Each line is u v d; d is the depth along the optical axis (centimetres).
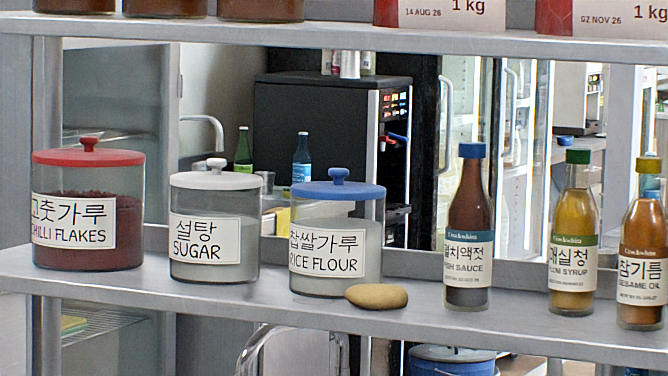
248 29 192.2
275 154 600.9
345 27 194.5
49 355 235.0
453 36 182.4
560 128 850.5
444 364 585.4
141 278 209.2
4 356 444.1
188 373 538.1
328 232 198.2
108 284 204.7
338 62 598.9
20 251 225.9
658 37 183.4
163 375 526.1
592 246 191.9
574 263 191.5
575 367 732.5
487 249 193.0
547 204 739.9
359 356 595.8
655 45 173.6
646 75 900.5
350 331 191.0
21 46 455.4
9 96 458.7
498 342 183.9
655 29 183.2
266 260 222.0
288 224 535.9
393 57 615.6
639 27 183.3
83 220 210.8
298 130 596.3
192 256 205.7
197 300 198.6
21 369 451.6
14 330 447.4
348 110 587.7
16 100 457.9
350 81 586.3
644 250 183.8
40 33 203.6
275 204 569.3
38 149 456.8
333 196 197.6
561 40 177.6
